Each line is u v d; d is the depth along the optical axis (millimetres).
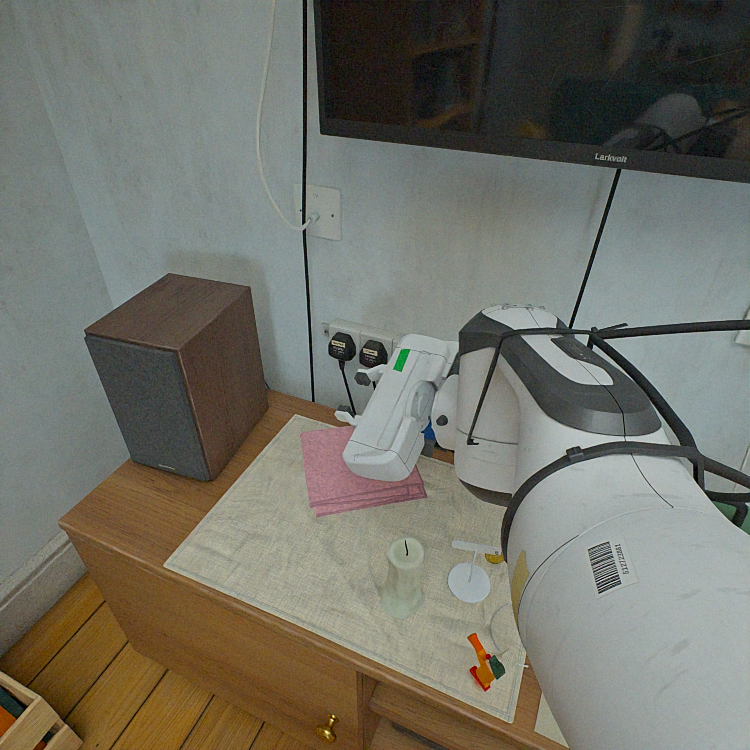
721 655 140
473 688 602
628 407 259
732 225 624
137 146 926
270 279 973
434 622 665
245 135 825
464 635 652
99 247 1122
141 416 789
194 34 766
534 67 537
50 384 1118
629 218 666
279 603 683
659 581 169
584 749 165
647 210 652
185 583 709
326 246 880
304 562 733
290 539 764
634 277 704
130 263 1110
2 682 934
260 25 720
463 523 791
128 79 856
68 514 796
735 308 674
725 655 140
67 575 1272
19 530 1138
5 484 1079
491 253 767
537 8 509
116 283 1167
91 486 1297
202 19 748
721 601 154
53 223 1033
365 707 749
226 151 856
